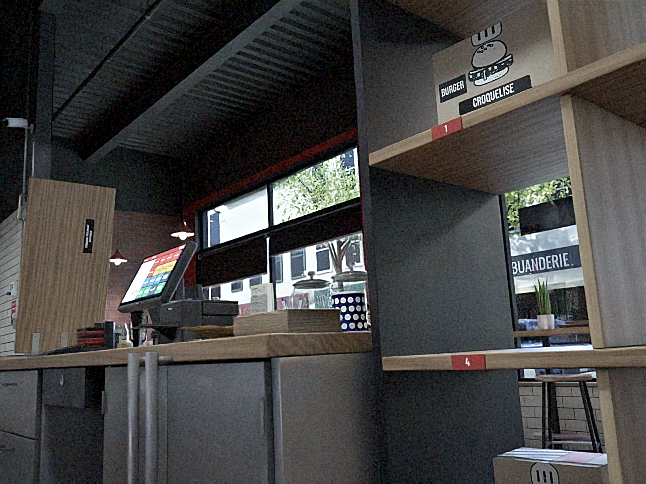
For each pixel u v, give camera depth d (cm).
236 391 106.3
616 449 76.5
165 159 899.3
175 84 625.5
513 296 468.8
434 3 130.0
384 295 111.5
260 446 99.3
